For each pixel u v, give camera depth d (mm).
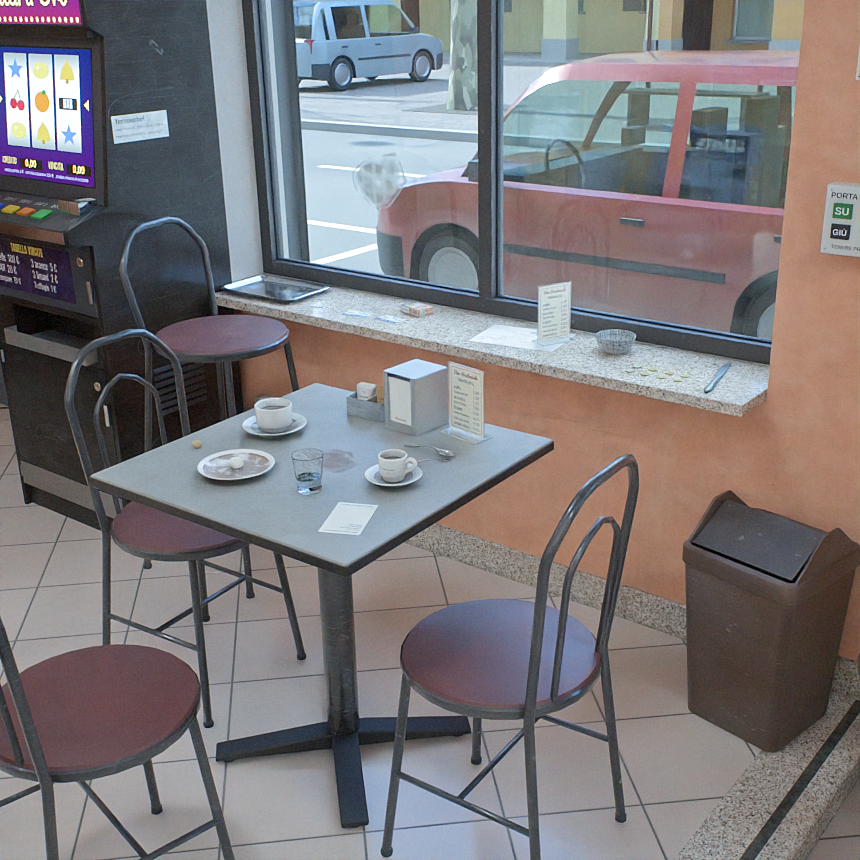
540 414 3180
